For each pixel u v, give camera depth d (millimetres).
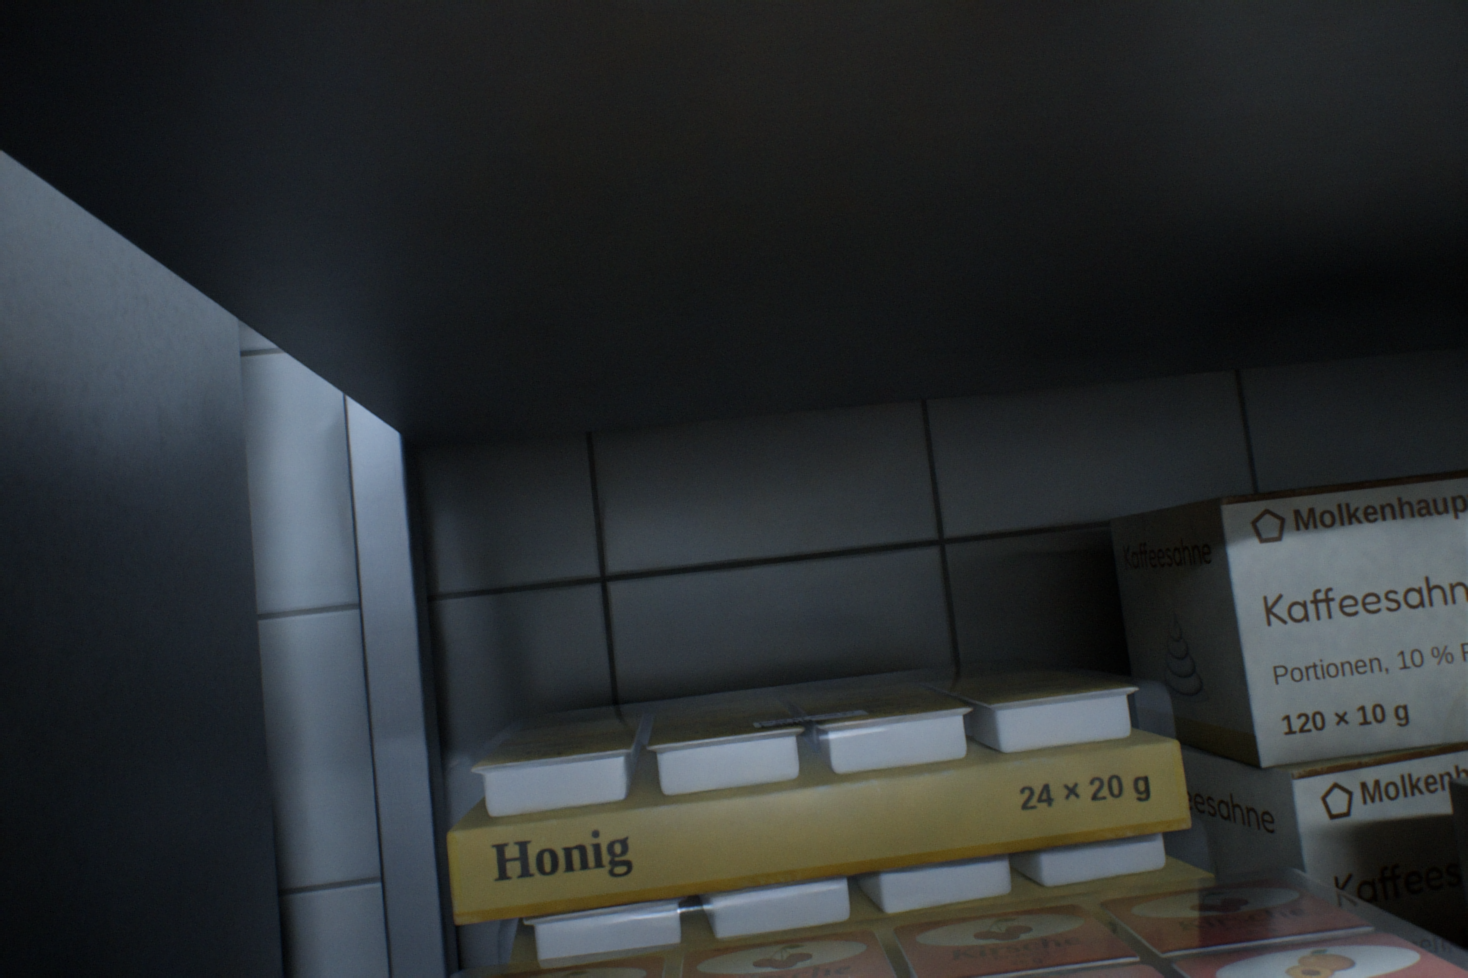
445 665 616
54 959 336
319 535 618
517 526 628
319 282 307
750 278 351
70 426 381
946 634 645
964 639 645
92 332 404
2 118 196
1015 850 377
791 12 191
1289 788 429
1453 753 442
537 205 268
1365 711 443
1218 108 255
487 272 315
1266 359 629
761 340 439
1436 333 605
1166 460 669
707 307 380
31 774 335
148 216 247
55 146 209
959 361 530
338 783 604
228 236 265
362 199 252
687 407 572
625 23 189
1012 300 419
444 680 616
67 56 179
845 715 387
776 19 193
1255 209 337
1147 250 370
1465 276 467
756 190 274
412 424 532
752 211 289
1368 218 361
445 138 225
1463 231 392
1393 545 450
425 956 552
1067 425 665
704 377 499
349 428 577
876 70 217
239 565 529
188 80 191
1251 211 339
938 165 271
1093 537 659
